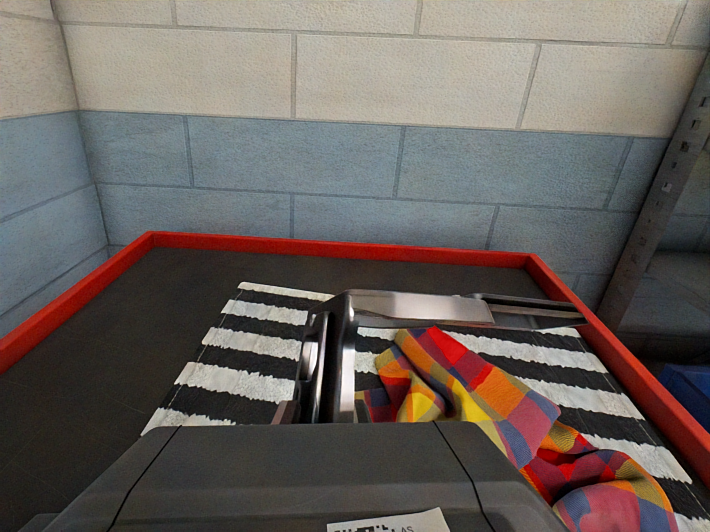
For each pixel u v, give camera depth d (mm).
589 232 438
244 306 306
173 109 406
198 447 55
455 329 289
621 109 380
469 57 369
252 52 378
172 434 58
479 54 367
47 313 267
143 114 410
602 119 385
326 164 421
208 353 254
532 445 189
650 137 390
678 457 199
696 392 379
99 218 462
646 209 410
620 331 493
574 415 219
